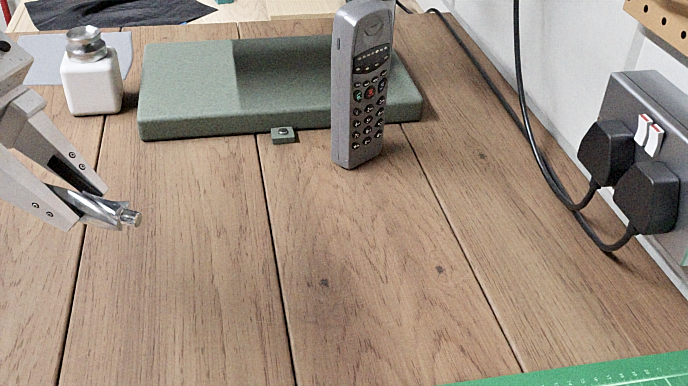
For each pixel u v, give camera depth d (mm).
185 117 698
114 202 341
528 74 792
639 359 489
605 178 532
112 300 525
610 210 635
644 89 527
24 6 1124
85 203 342
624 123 538
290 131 718
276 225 604
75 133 718
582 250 588
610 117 557
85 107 736
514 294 542
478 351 494
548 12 732
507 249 586
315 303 528
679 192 480
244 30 947
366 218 615
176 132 705
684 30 489
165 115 696
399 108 739
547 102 753
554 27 722
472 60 881
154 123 694
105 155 686
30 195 325
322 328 507
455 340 502
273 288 540
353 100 627
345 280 550
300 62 803
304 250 578
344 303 529
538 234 604
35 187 326
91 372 469
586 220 622
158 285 539
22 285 535
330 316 517
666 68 548
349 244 586
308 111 720
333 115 648
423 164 689
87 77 716
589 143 551
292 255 572
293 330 505
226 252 573
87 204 342
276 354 486
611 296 543
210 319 512
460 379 473
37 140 344
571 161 701
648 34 567
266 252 574
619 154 525
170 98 724
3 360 475
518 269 566
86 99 731
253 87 749
